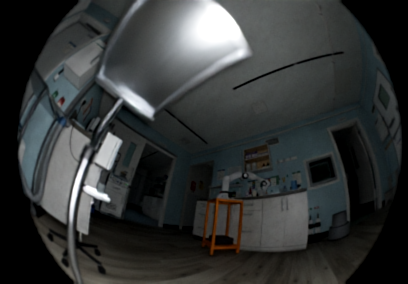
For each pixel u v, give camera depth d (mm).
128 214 2717
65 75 341
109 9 491
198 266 770
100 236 619
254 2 697
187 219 3286
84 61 426
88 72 511
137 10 130
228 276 586
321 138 1792
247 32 1129
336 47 678
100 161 511
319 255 472
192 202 3673
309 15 519
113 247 575
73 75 384
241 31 1133
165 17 168
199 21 183
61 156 403
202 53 259
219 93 2117
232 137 3196
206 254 1162
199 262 875
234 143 3297
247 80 1807
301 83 1572
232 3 778
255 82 1809
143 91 373
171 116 2762
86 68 460
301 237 945
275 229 1252
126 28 169
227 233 1678
